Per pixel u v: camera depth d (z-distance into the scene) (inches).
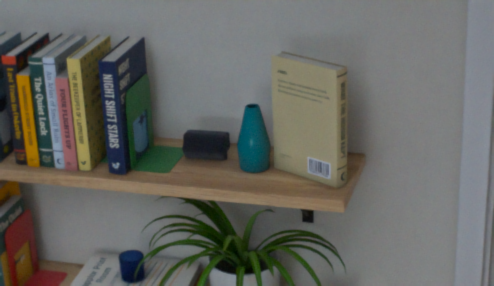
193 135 83.43
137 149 83.97
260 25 82.26
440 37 78.66
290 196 77.71
